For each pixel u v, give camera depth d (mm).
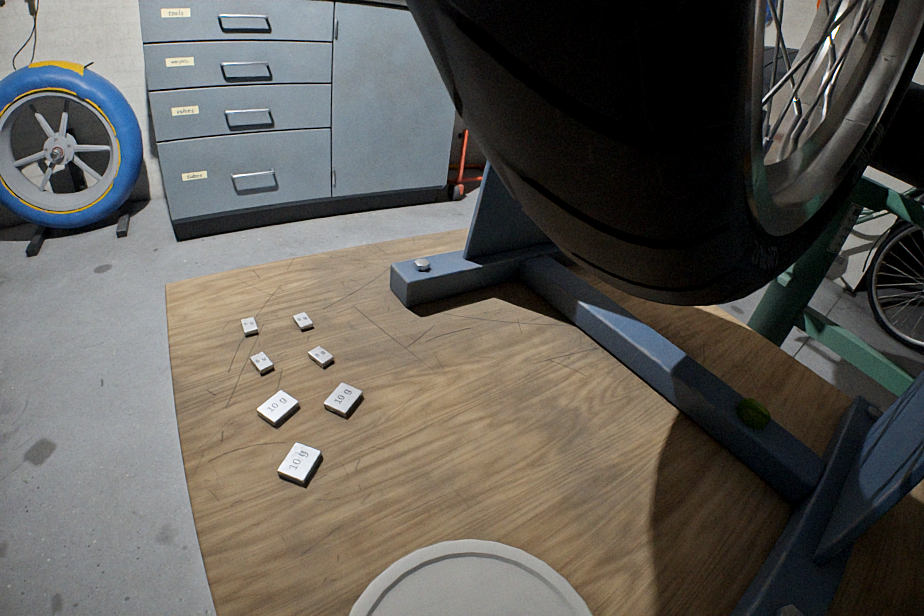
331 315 366
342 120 1483
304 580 185
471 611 181
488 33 91
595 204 130
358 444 261
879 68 276
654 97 90
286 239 1527
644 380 355
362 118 1524
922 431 167
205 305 348
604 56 85
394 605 178
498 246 440
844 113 292
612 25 78
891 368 595
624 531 234
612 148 106
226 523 200
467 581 193
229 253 1388
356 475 242
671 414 324
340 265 438
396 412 288
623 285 198
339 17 1257
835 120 291
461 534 221
